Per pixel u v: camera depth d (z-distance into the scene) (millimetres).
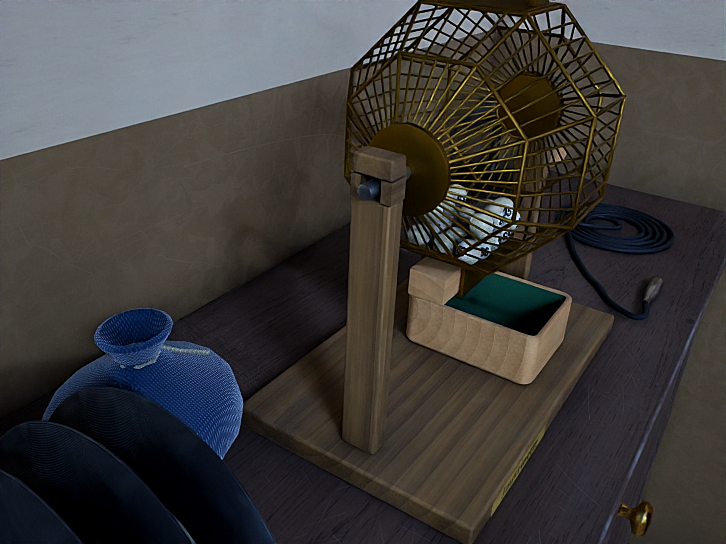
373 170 389
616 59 1004
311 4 689
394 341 610
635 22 972
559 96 558
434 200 420
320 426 507
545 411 535
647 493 1253
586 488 489
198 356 492
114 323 461
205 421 449
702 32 931
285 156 727
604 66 467
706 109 963
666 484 1224
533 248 472
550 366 588
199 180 630
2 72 449
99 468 248
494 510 463
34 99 473
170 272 634
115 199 556
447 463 480
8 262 493
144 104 552
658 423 914
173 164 598
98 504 254
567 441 532
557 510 470
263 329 650
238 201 685
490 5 434
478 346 568
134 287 602
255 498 467
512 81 575
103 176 540
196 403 453
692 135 986
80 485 259
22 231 495
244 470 489
